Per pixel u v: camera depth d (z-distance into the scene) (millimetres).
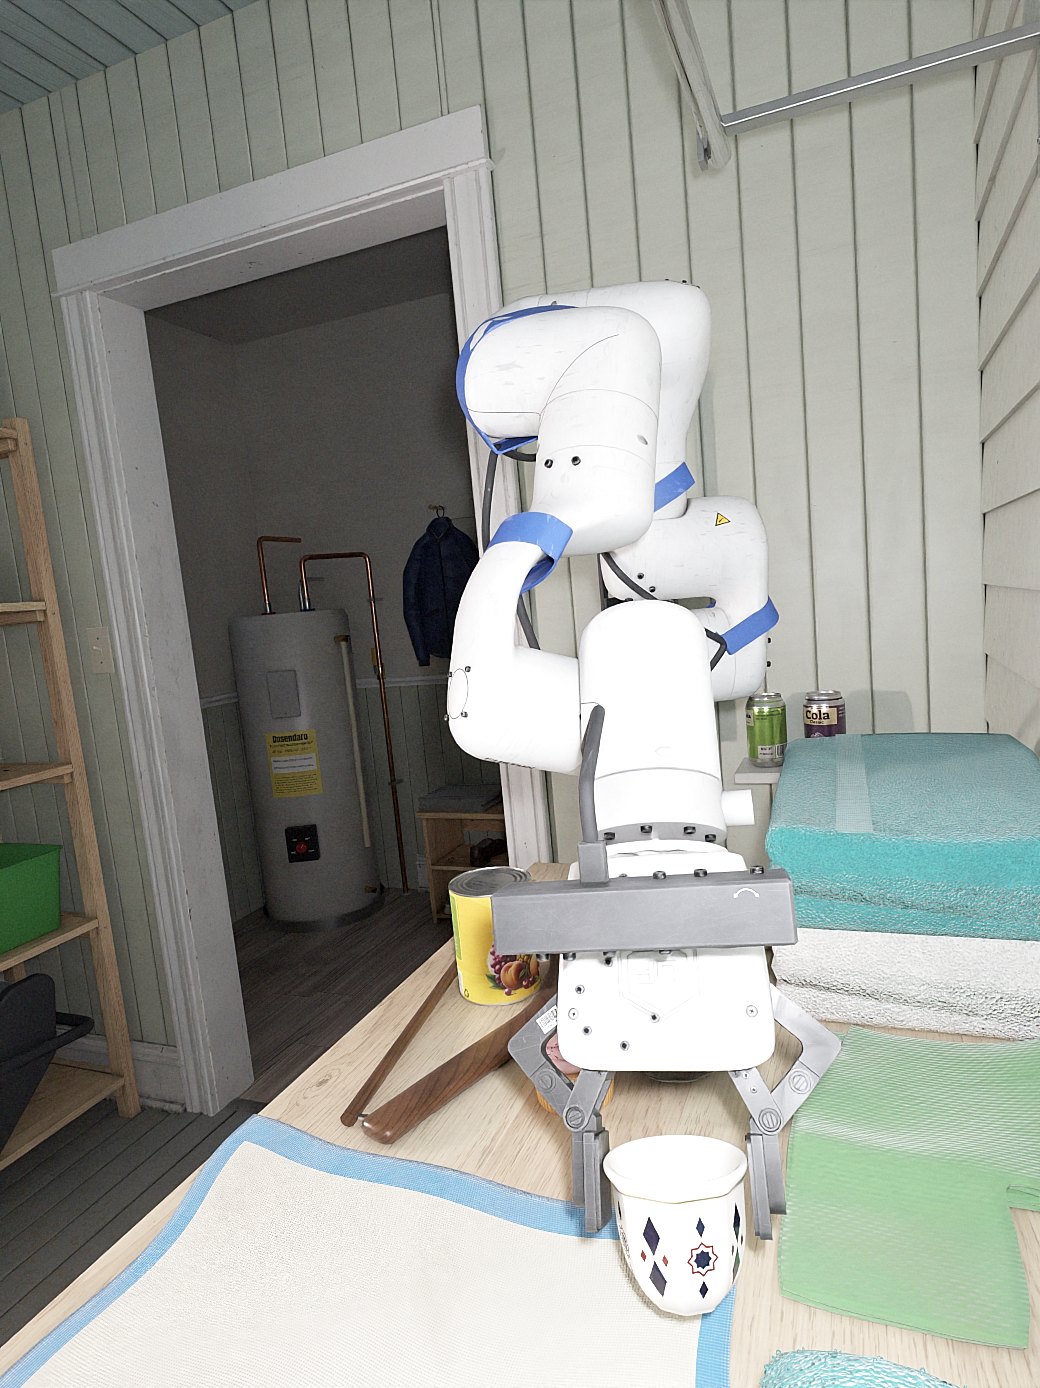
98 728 2084
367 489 3472
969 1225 428
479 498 1588
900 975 615
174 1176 1899
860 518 1370
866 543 1375
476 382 581
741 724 1494
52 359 1953
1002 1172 451
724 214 1375
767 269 1364
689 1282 344
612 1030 380
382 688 3520
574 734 495
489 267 1511
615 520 531
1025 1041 573
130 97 1762
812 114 1306
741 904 324
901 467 1337
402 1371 381
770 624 775
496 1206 479
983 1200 439
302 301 3173
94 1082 2109
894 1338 376
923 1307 384
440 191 1552
